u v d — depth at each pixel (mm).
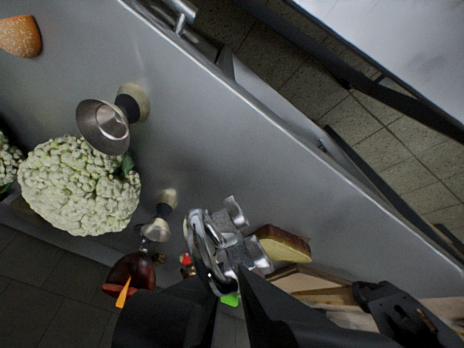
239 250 131
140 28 160
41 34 181
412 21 195
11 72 219
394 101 548
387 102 567
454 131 403
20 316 431
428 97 237
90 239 593
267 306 55
